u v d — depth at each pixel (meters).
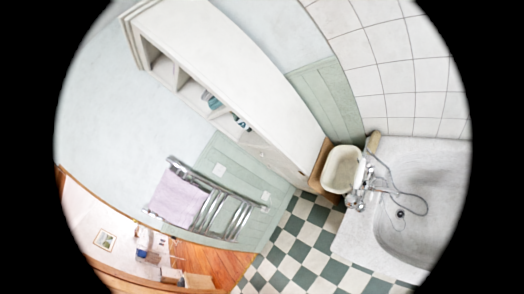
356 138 0.779
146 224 0.642
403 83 0.317
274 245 1.228
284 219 1.364
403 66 0.269
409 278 0.158
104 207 1.779
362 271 0.567
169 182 0.685
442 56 0.120
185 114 0.812
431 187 0.438
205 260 1.687
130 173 0.599
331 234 0.944
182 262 2.029
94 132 0.423
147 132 0.667
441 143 0.300
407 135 0.479
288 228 1.263
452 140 0.245
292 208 1.386
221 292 1.036
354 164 0.772
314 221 1.131
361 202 0.450
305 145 0.781
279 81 0.634
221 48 0.445
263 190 1.230
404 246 0.404
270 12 0.381
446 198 0.311
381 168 0.536
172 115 0.760
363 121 0.632
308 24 0.369
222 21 0.424
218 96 0.475
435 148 0.325
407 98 0.348
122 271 0.897
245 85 0.526
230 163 1.023
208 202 0.926
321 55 0.468
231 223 0.957
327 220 1.051
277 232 1.313
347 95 0.558
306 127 0.778
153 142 0.696
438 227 0.278
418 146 0.411
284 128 0.669
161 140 0.728
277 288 0.864
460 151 0.196
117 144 0.540
